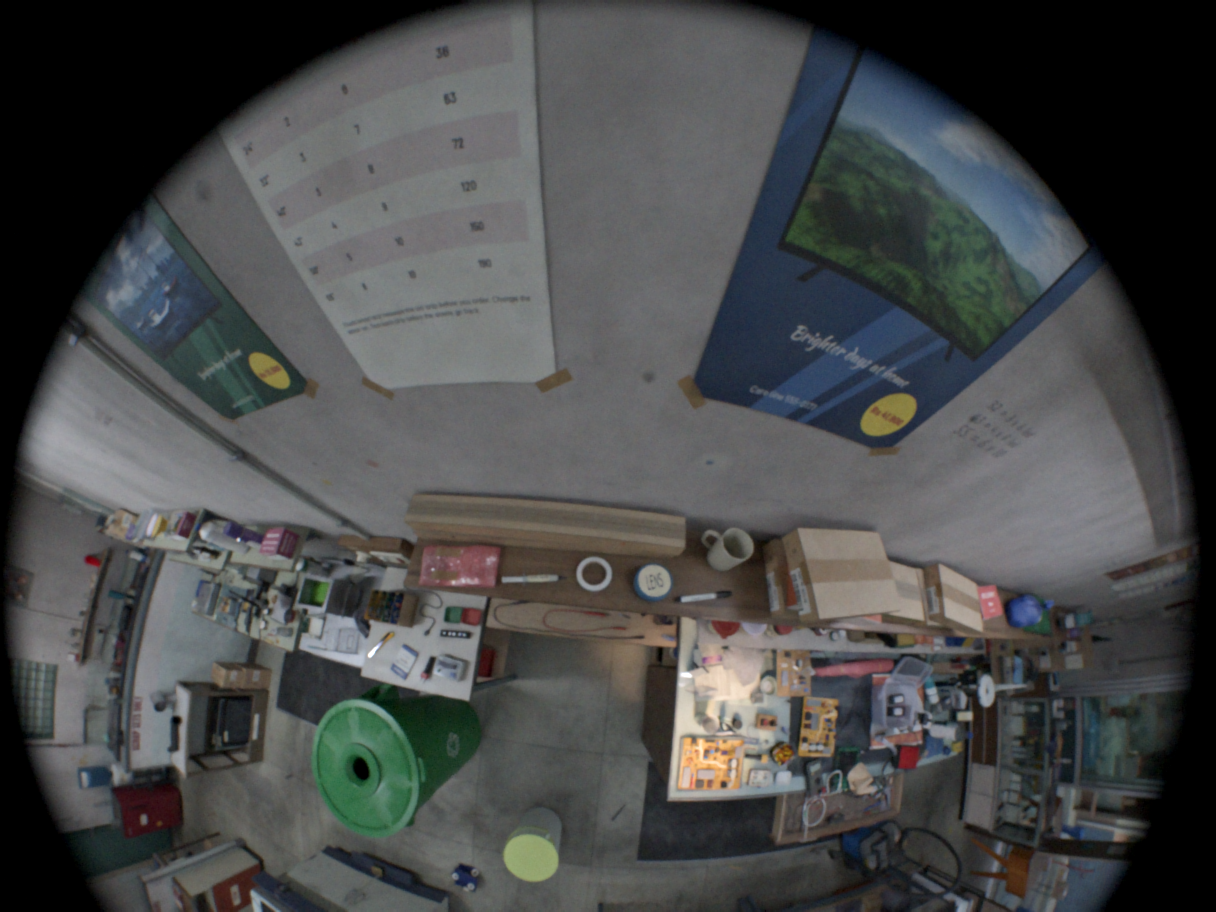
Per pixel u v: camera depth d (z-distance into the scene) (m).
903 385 0.192
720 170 0.084
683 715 1.082
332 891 0.949
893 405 0.220
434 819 1.535
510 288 0.184
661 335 0.223
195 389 0.186
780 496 0.448
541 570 0.589
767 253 0.131
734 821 1.571
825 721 1.040
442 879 1.393
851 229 0.090
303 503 0.569
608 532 0.518
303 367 0.227
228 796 1.331
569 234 0.140
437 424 0.360
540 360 0.261
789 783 0.987
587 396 0.308
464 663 1.098
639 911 1.370
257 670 1.611
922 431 0.234
